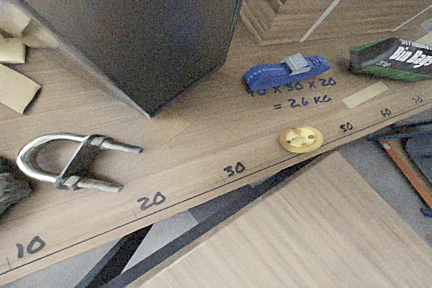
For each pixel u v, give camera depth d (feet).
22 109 0.386
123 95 0.284
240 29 0.627
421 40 0.752
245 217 0.494
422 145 3.541
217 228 0.493
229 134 0.489
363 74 0.699
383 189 4.054
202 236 0.491
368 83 0.688
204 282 0.426
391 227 0.586
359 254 0.533
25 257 0.323
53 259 0.330
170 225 2.894
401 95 0.709
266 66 0.474
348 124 0.596
